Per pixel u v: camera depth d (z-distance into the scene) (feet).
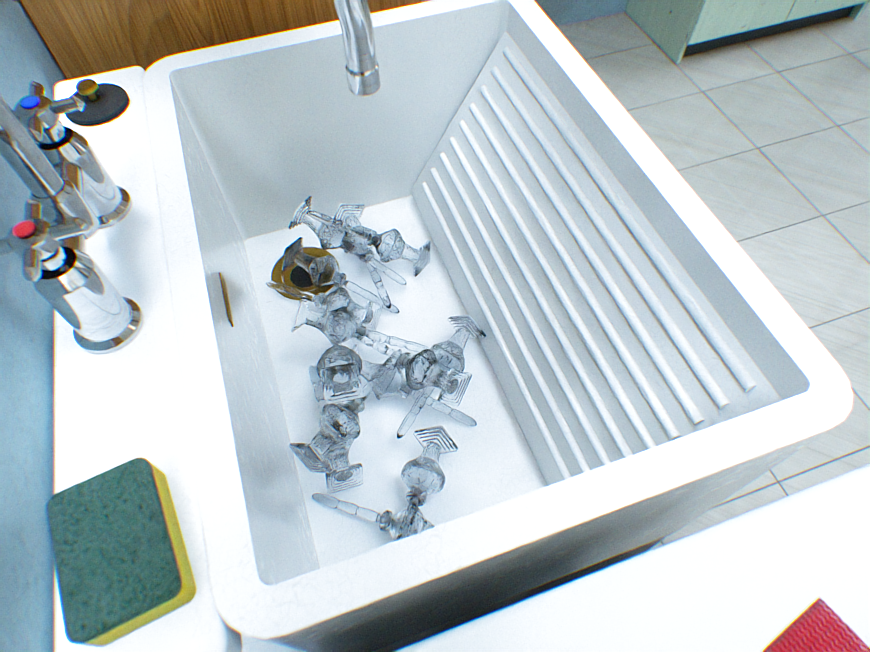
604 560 2.273
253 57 2.256
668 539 3.946
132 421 1.421
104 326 1.473
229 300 1.961
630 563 1.258
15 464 1.262
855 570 1.238
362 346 2.627
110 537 1.171
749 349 1.621
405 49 2.442
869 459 4.216
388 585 1.210
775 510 1.309
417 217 3.042
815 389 1.430
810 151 5.952
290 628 1.171
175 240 1.732
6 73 1.831
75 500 1.213
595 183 2.087
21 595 1.152
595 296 2.071
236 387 1.622
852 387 4.526
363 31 1.351
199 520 1.294
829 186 5.683
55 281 1.323
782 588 1.222
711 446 1.358
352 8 1.299
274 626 1.173
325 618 1.181
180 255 1.700
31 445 1.344
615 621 1.195
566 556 1.701
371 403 2.475
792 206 5.552
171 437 1.396
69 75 2.367
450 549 1.246
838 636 1.165
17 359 1.396
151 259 1.694
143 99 2.104
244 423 1.579
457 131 2.764
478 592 1.696
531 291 2.331
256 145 2.570
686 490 1.415
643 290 1.891
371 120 2.665
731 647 1.166
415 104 2.676
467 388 2.504
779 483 4.142
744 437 1.368
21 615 1.134
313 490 2.279
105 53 2.345
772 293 1.587
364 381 2.532
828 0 6.679
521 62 2.421
